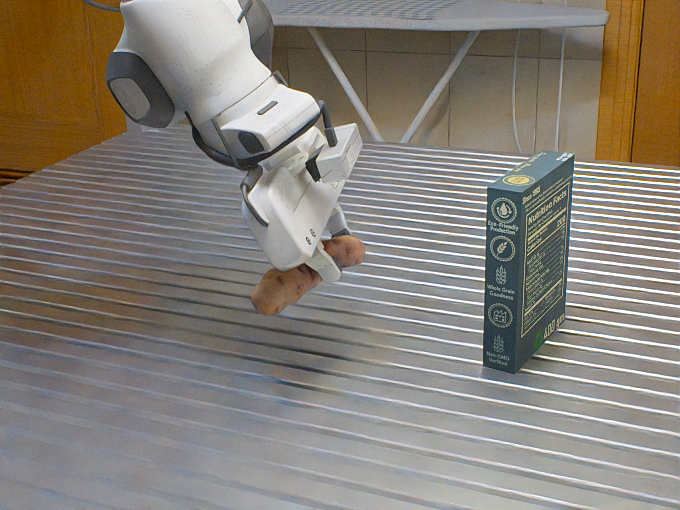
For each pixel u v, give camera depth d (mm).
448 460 848
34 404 945
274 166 979
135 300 1157
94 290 1187
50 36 2651
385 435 875
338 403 928
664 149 2645
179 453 859
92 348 1048
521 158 1626
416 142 2888
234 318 1103
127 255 1287
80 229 1382
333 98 2931
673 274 1174
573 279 1170
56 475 835
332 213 1004
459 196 1458
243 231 1354
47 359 1028
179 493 806
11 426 910
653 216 1354
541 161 976
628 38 2557
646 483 797
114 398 950
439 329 1062
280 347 1044
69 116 2727
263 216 862
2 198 1520
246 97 884
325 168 891
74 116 2720
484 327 966
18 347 1060
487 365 980
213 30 869
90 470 840
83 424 917
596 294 1130
